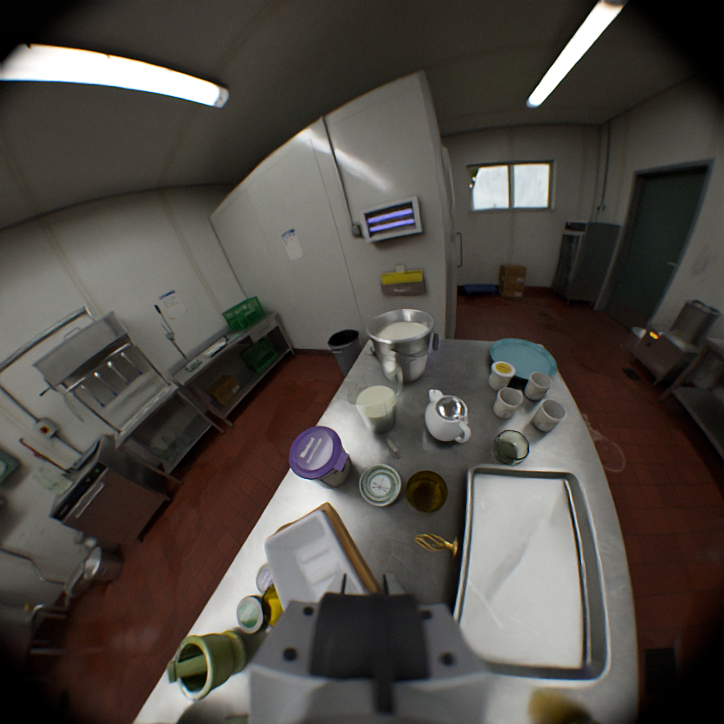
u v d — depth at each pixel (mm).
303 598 99
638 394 673
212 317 2014
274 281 2027
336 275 1673
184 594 526
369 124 719
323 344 2435
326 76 593
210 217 1669
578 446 250
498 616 111
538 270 2300
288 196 1266
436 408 363
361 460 421
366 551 257
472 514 255
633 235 789
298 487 395
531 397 385
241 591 205
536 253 2155
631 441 529
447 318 1498
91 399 861
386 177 951
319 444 363
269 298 2262
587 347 1259
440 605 51
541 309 2062
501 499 254
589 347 1247
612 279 1254
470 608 136
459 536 234
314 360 2521
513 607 112
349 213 1212
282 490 395
